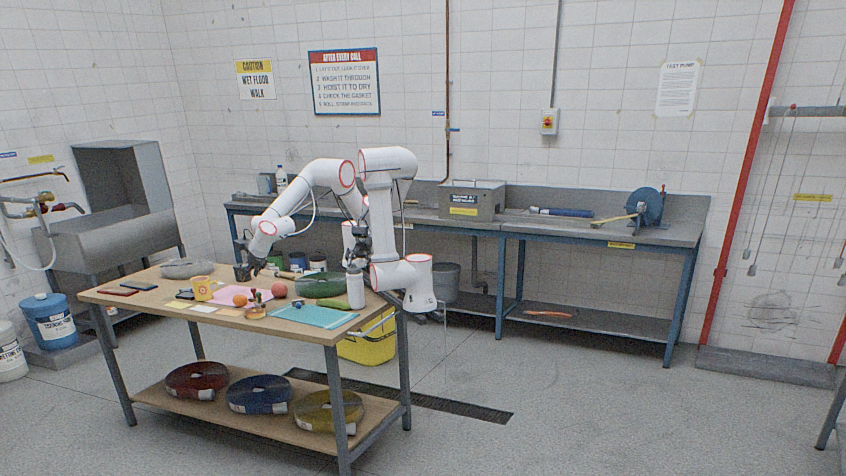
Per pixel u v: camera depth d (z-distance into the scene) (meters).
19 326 4.388
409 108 4.302
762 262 3.796
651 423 3.364
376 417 3.152
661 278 4.124
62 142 4.350
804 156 3.429
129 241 4.408
